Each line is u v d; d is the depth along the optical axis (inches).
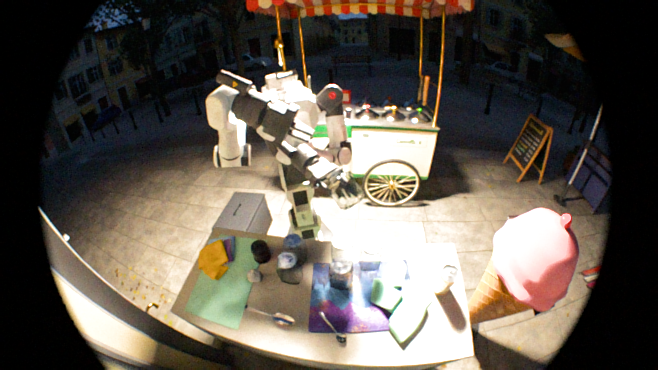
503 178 96.09
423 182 99.46
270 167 119.84
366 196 86.43
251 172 117.21
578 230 55.20
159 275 63.69
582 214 61.37
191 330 46.69
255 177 112.96
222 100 17.91
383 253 31.61
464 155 117.22
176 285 61.14
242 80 18.09
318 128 73.16
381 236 76.75
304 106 33.11
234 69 582.27
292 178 44.72
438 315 22.19
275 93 32.80
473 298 35.59
